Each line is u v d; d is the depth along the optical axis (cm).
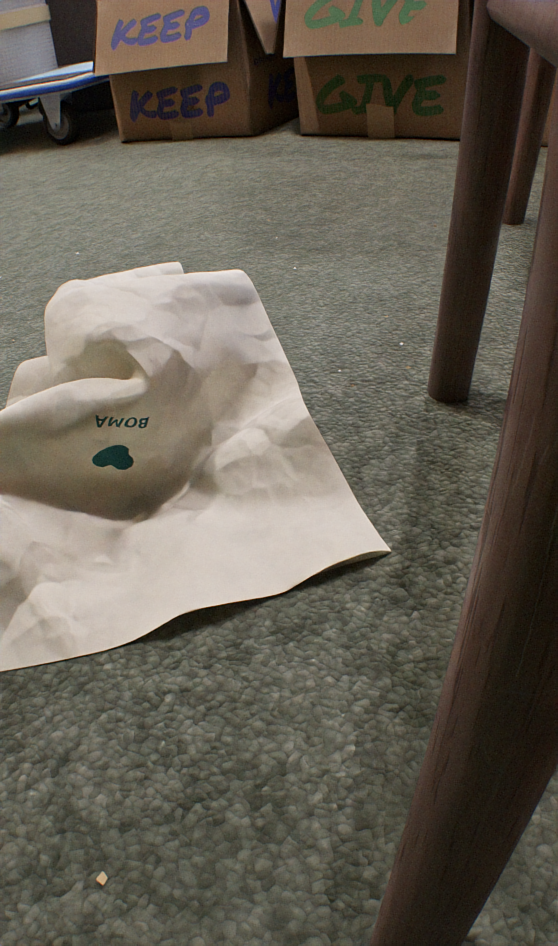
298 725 28.7
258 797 26.3
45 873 24.1
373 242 72.4
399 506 39.0
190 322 41.6
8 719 30.0
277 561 36.2
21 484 38.9
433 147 106.3
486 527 12.1
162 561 36.7
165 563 36.5
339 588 34.7
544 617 11.4
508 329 54.3
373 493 40.1
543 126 67.1
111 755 28.3
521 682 12.2
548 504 10.5
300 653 31.7
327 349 54.3
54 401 37.3
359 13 100.4
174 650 32.6
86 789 27.0
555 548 10.7
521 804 14.1
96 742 28.8
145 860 24.4
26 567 34.8
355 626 32.7
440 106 106.5
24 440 37.6
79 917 22.7
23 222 95.8
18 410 37.2
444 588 33.9
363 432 45.0
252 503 40.0
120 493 41.2
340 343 54.8
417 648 31.3
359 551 35.6
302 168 101.1
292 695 30.0
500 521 11.4
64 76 136.5
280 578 35.4
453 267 40.3
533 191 83.9
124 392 37.3
